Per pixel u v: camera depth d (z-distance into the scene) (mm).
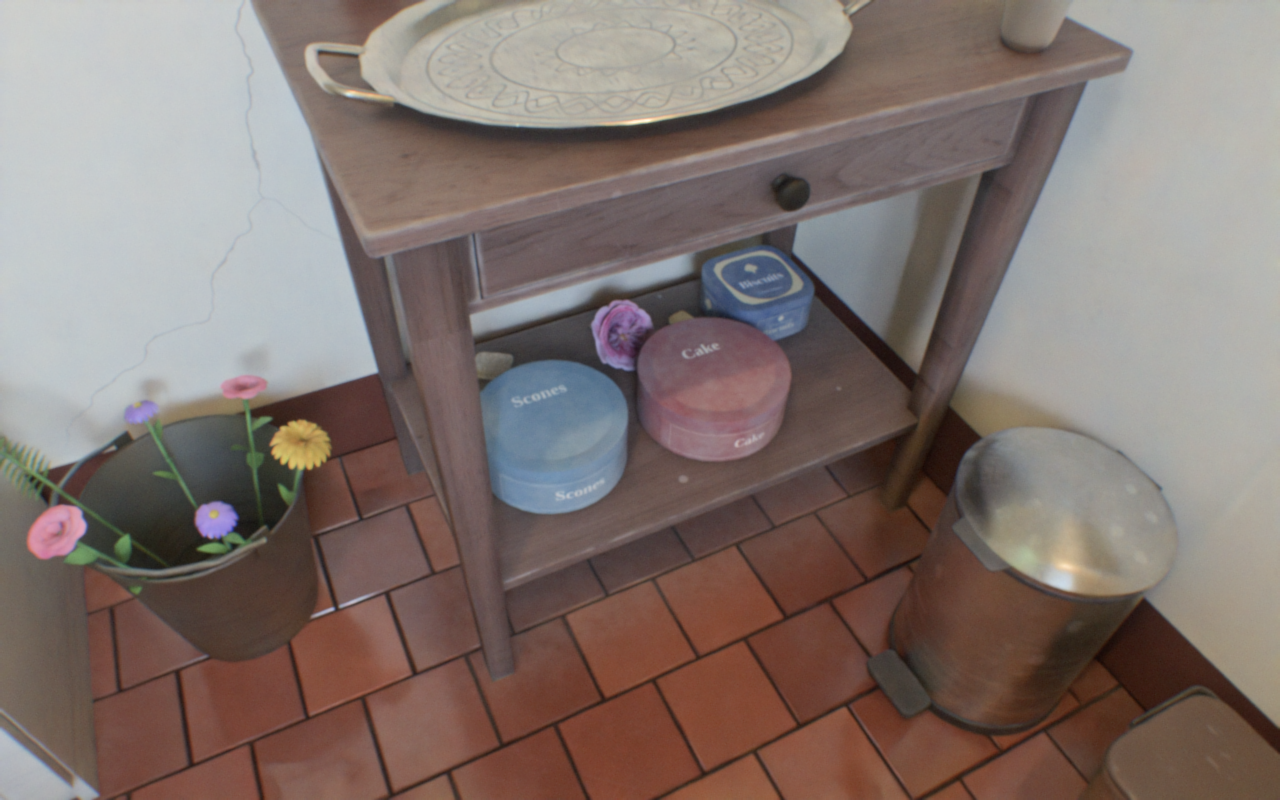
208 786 1122
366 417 1486
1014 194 1000
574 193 693
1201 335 975
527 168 704
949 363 1200
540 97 781
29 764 978
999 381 1287
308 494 1455
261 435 1216
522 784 1133
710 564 1377
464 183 687
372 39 818
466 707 1204
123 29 953
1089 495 986
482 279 757
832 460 1257
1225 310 941
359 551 1379
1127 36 946
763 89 776
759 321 1366
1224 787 949
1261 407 939
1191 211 942
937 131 891
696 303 1477
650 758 1161
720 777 1145
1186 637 1121
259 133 1091
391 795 1128
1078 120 1032
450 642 1272
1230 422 976
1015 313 1217
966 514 1004
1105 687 1245
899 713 1173
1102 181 1028
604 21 899
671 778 1143
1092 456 1035
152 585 1032
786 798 1128
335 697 1210
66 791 1041
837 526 1434
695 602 1329
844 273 1556
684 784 1146
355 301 1321
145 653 1249
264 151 1109
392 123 751
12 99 950
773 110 782
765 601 1332
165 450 1206
